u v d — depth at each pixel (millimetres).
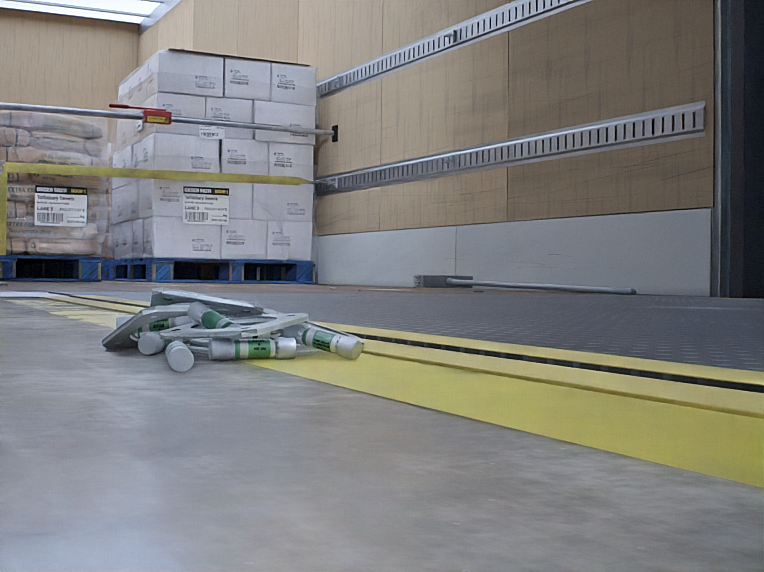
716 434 324
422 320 1063
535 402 406
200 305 626
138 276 6013
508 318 1148
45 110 5096
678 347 683
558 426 340
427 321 1040
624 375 502
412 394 429
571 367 556
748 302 2240
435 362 574
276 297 2065
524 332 852
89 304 1500
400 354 622
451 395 427
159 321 663
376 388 450
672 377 485
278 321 603
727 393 425
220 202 5660
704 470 262
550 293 3569
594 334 835
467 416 363
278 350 593
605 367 530
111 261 6504
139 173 5308
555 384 474
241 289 3459
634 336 812
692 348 674
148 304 1453
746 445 302
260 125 5682
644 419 359
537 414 370
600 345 695
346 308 1424
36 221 5135
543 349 642
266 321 640
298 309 1351
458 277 4412
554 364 570
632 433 326
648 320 1143
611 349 656
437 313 1277
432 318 1119
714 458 280
